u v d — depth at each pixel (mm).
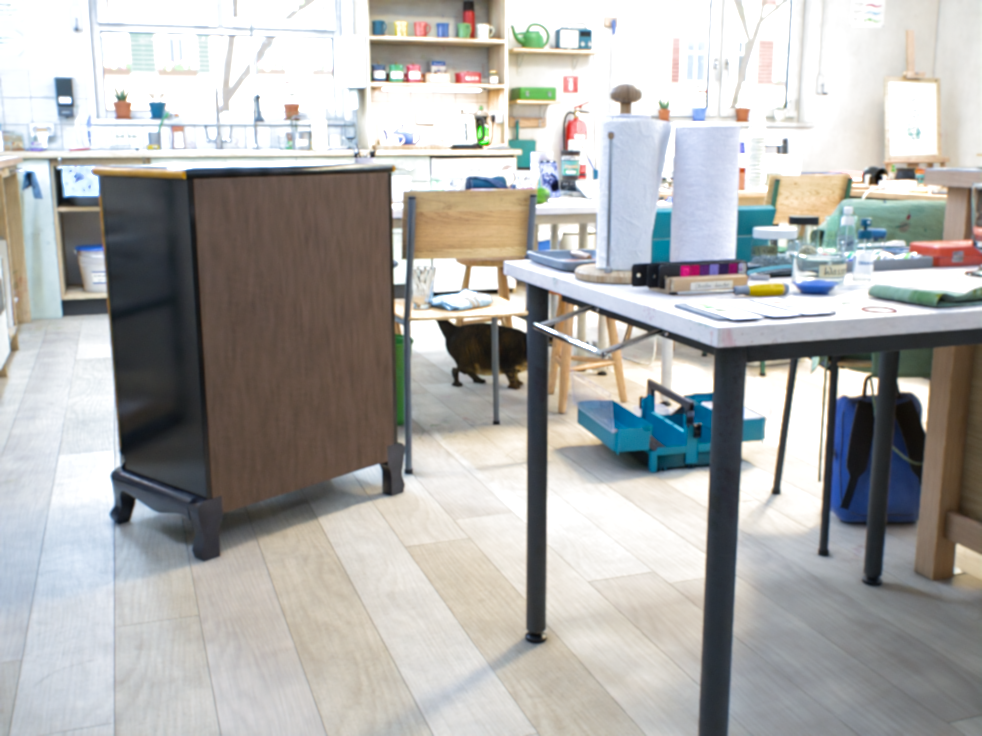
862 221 1637
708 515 1365
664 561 2445
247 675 1927
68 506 2818
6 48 5948
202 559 2445
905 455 2644
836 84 7800
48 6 5979
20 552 2504
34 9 5959
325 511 2777
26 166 5600
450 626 2120
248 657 1994
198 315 2343
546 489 1992
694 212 1650
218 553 2472
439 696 1853
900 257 1855
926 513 2335
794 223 1965
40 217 5671
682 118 7590
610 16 7109
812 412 3777
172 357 2426
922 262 1817
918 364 2350
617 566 2416
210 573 2381
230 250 2384
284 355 2542
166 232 2361
